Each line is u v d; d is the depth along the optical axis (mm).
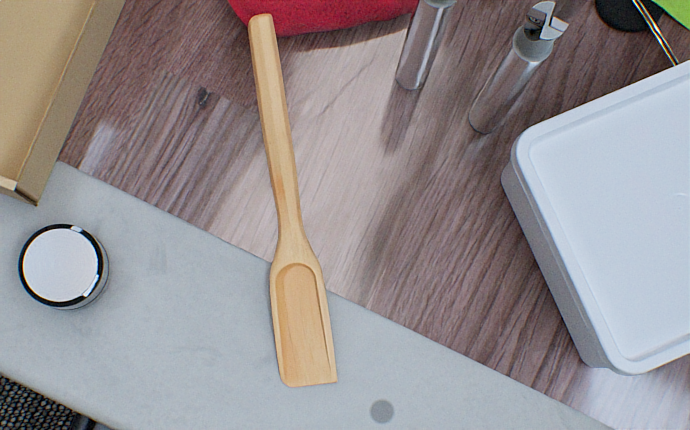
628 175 531
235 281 587
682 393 585
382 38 605
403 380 583
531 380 584
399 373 584
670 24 610
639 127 535
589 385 584
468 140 599
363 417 580
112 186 592
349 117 599
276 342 579
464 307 588
